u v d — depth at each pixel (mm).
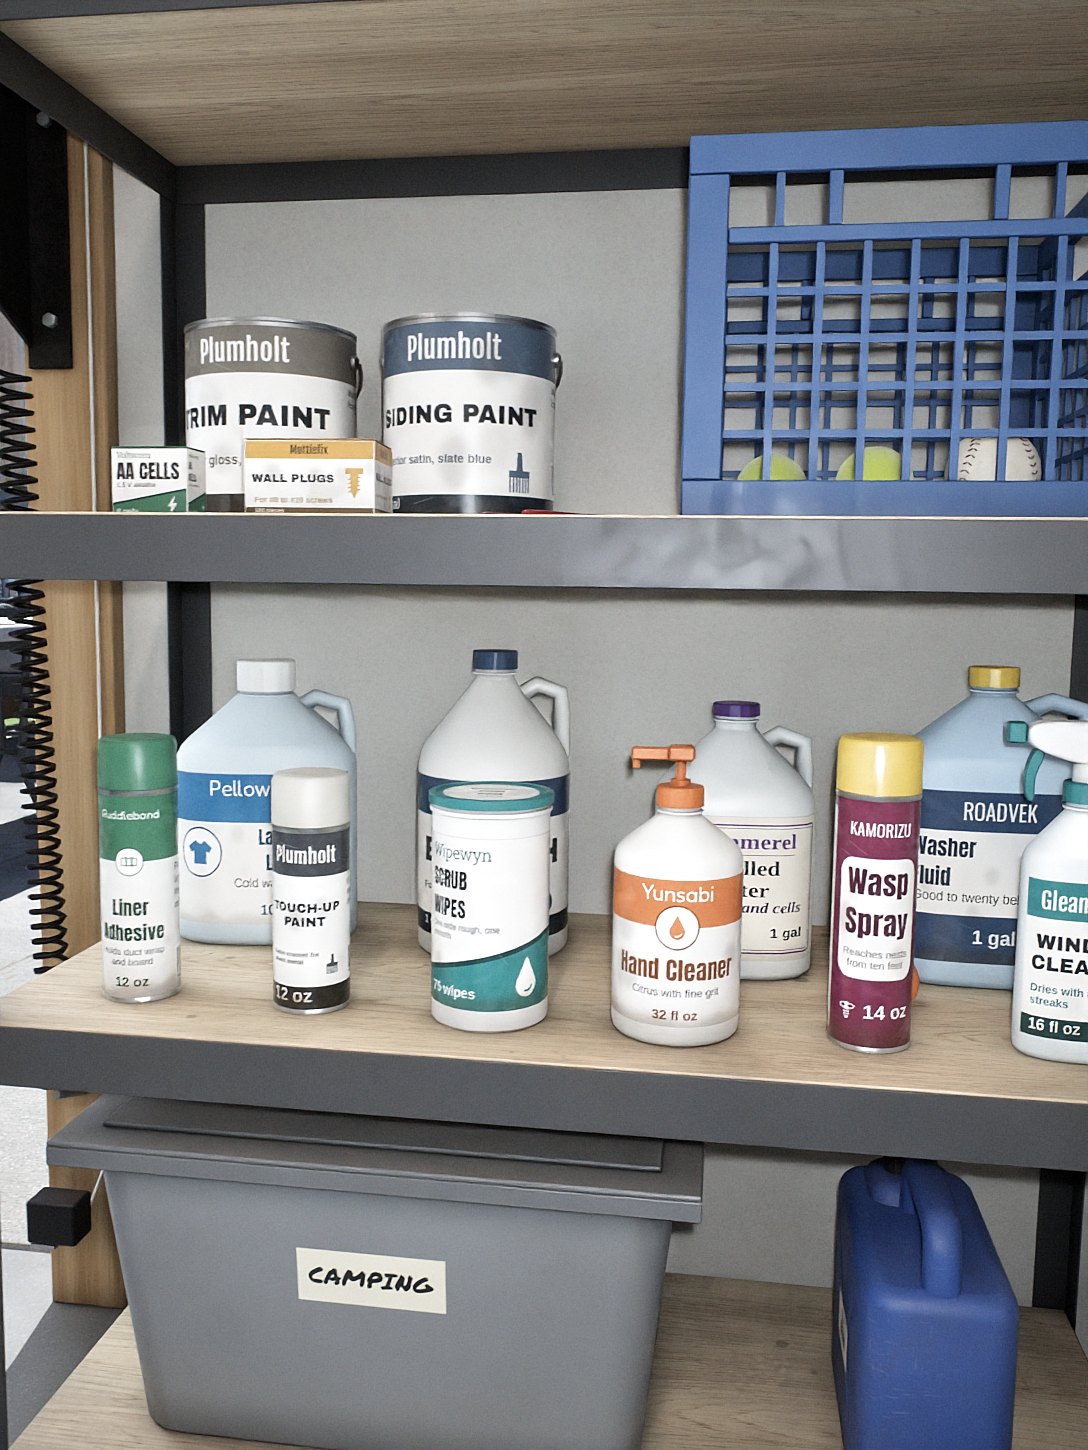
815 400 908
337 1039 967
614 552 877
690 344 915
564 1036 980
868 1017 951
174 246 1343
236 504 1148
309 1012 1020
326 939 1018
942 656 1275
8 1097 2062
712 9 955
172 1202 1056
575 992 1087
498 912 971
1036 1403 1167
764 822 1105
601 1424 1039
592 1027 1001
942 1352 972
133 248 1357
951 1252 975
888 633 1280
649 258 1276
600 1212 973
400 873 1387
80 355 1348
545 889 1000
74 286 1341
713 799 1110
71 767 1401
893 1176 1141
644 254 1277
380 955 1188
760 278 1210
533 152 1275
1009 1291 988
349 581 908
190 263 1345
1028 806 1087
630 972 968
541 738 1169
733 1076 906
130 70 1085
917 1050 961
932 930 1114
